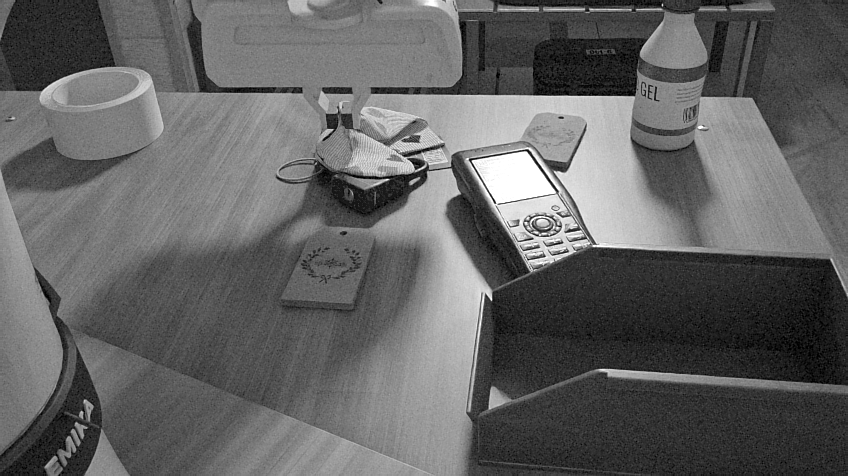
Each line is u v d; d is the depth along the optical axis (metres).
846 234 2.047
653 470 0.409
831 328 0.433
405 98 0.809
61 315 0.545
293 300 0.539
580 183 0.660
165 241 0.614
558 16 2.190
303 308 0.540
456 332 0.514
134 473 0.415
